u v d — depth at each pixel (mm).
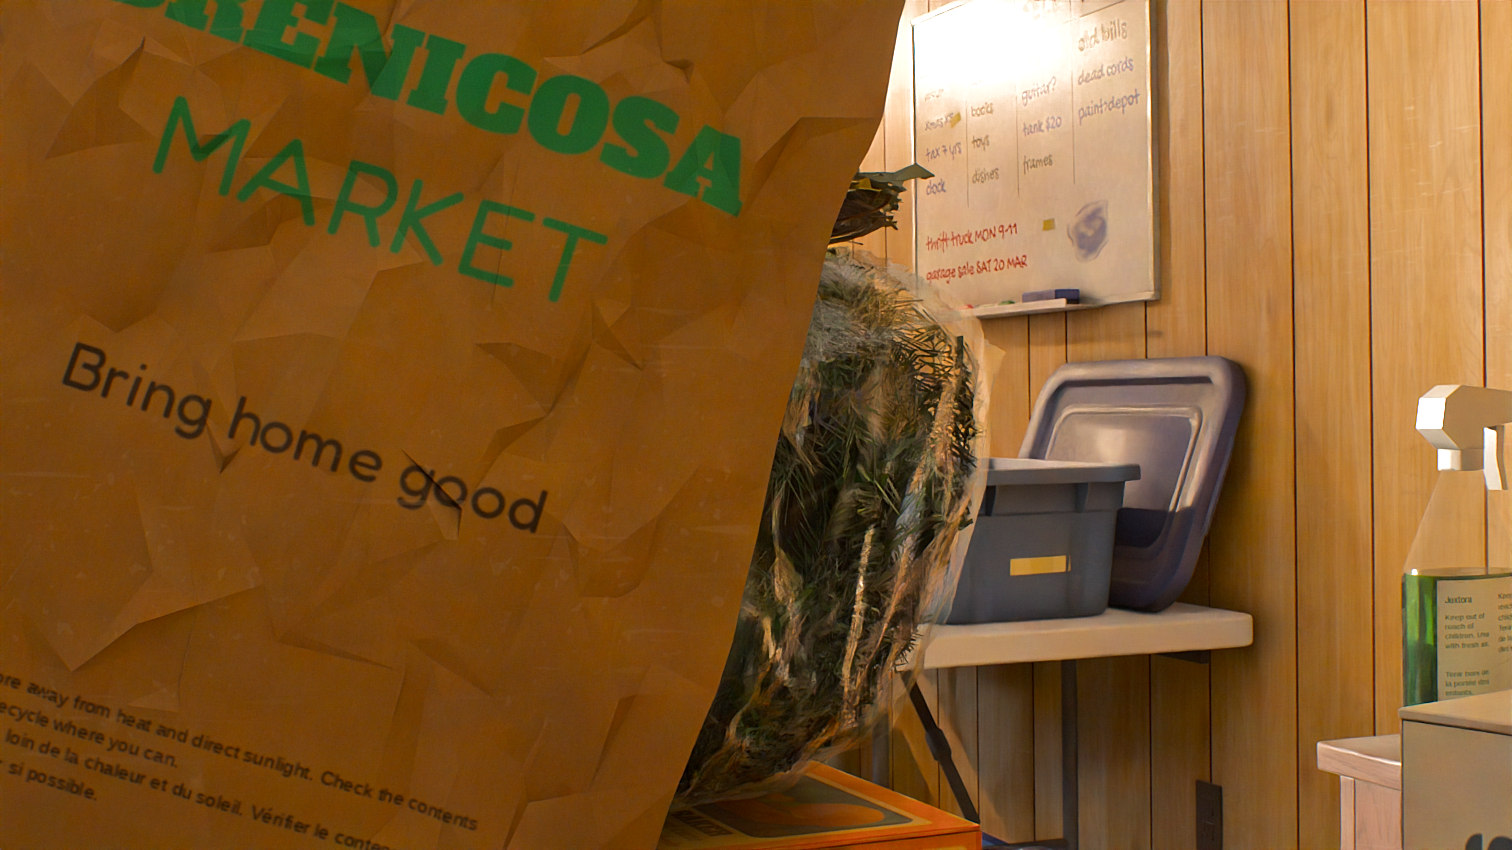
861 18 691
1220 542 3073
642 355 680
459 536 665
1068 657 2815
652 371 680
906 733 4180
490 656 669
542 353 670
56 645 660
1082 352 3464
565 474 672
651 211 676
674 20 680
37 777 664
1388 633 2695
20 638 662
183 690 662
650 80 679
